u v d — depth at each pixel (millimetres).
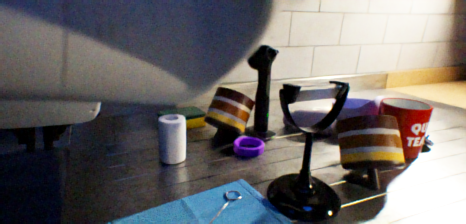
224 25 128
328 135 620
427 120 522
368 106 618
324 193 394
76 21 118
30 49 114
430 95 1015
